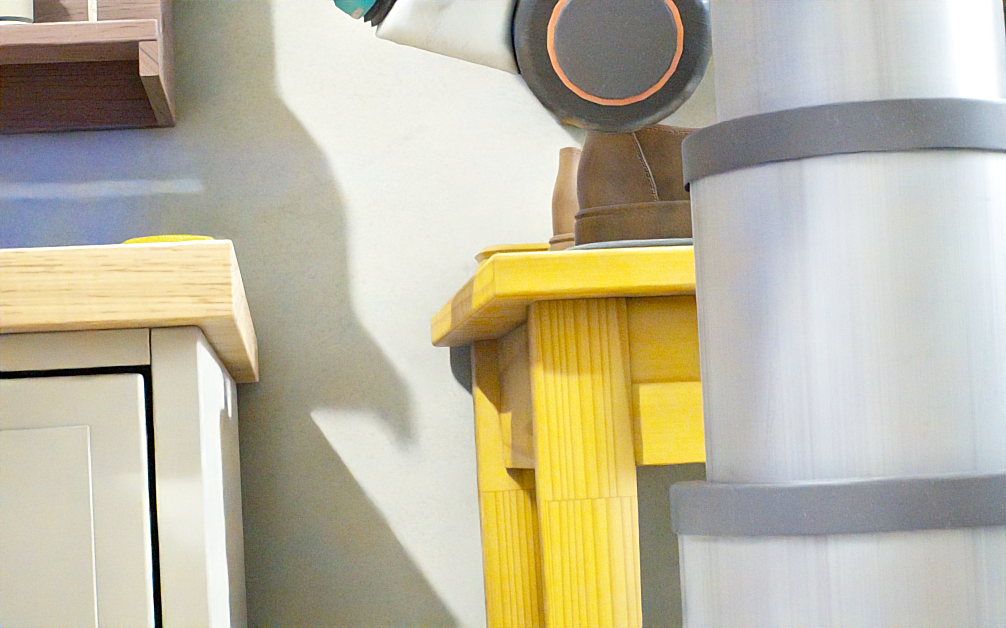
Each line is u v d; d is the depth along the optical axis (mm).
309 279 1380
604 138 1058
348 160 1389
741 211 618
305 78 1390
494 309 1036
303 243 1381
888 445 591
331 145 1388
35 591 766
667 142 1051
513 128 1403
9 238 1359
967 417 593
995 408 596
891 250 594
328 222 1384
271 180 1382
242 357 1040
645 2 936
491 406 1303
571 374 986
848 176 598
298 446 1371
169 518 778
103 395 776
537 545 1301
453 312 1182
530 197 1401
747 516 599
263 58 1387
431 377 1384
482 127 1401
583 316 989
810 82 614
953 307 594
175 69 1380
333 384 1376
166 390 781
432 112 1398
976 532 579
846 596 582
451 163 1397
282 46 1389
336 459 1373
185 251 756
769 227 610
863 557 581
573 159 1185
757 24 627
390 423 1379
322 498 1370
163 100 1269
